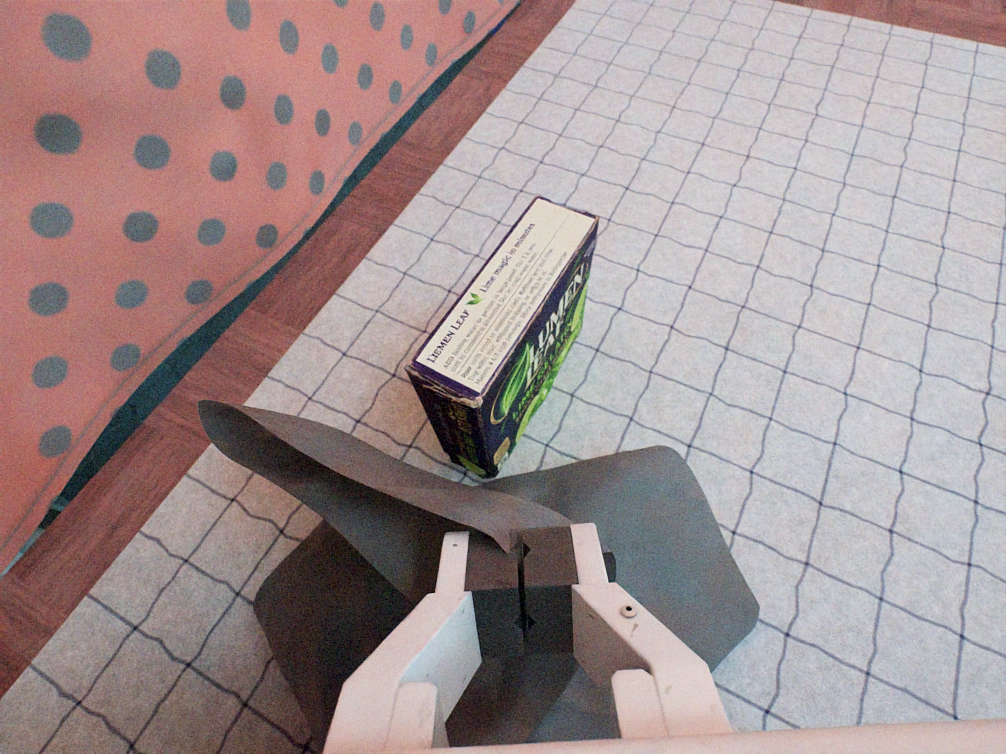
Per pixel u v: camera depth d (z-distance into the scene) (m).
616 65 0.355
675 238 0.279
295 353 0.254
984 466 0.215
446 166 0.313
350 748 0.067
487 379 0.161
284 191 0.271
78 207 0.197
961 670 0.181
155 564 0.208
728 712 0.178
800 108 0.326
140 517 0.221
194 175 0.226
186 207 0.230
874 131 0.314
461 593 0.090
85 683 0.189
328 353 0.253
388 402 0.239
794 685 0.181
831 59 0.349
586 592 0.088
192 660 0.191
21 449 0.208
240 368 0.255
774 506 0.210
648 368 0.242
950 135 0.310
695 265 0.270
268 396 0.243
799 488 0.213
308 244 0.292
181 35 0.197
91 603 0.202
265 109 0.243
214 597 0.202
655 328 0.253
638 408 0.233
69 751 0.180
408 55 0.325
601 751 0.058
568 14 0.387
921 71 0.340
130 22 0.182
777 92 0.335
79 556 0.214
